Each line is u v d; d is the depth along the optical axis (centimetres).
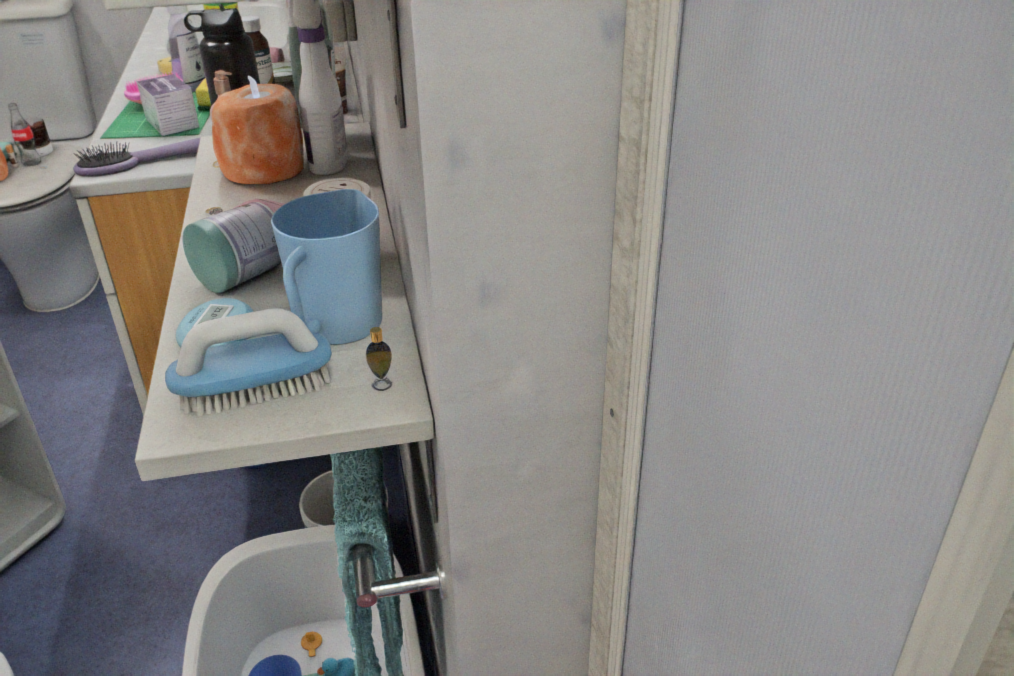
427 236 64.6
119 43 288.2
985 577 30.6
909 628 36.0
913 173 32.5
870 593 39.1
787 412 44.7
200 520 202.3
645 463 69.4
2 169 247.5
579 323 71.3
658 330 62.4
